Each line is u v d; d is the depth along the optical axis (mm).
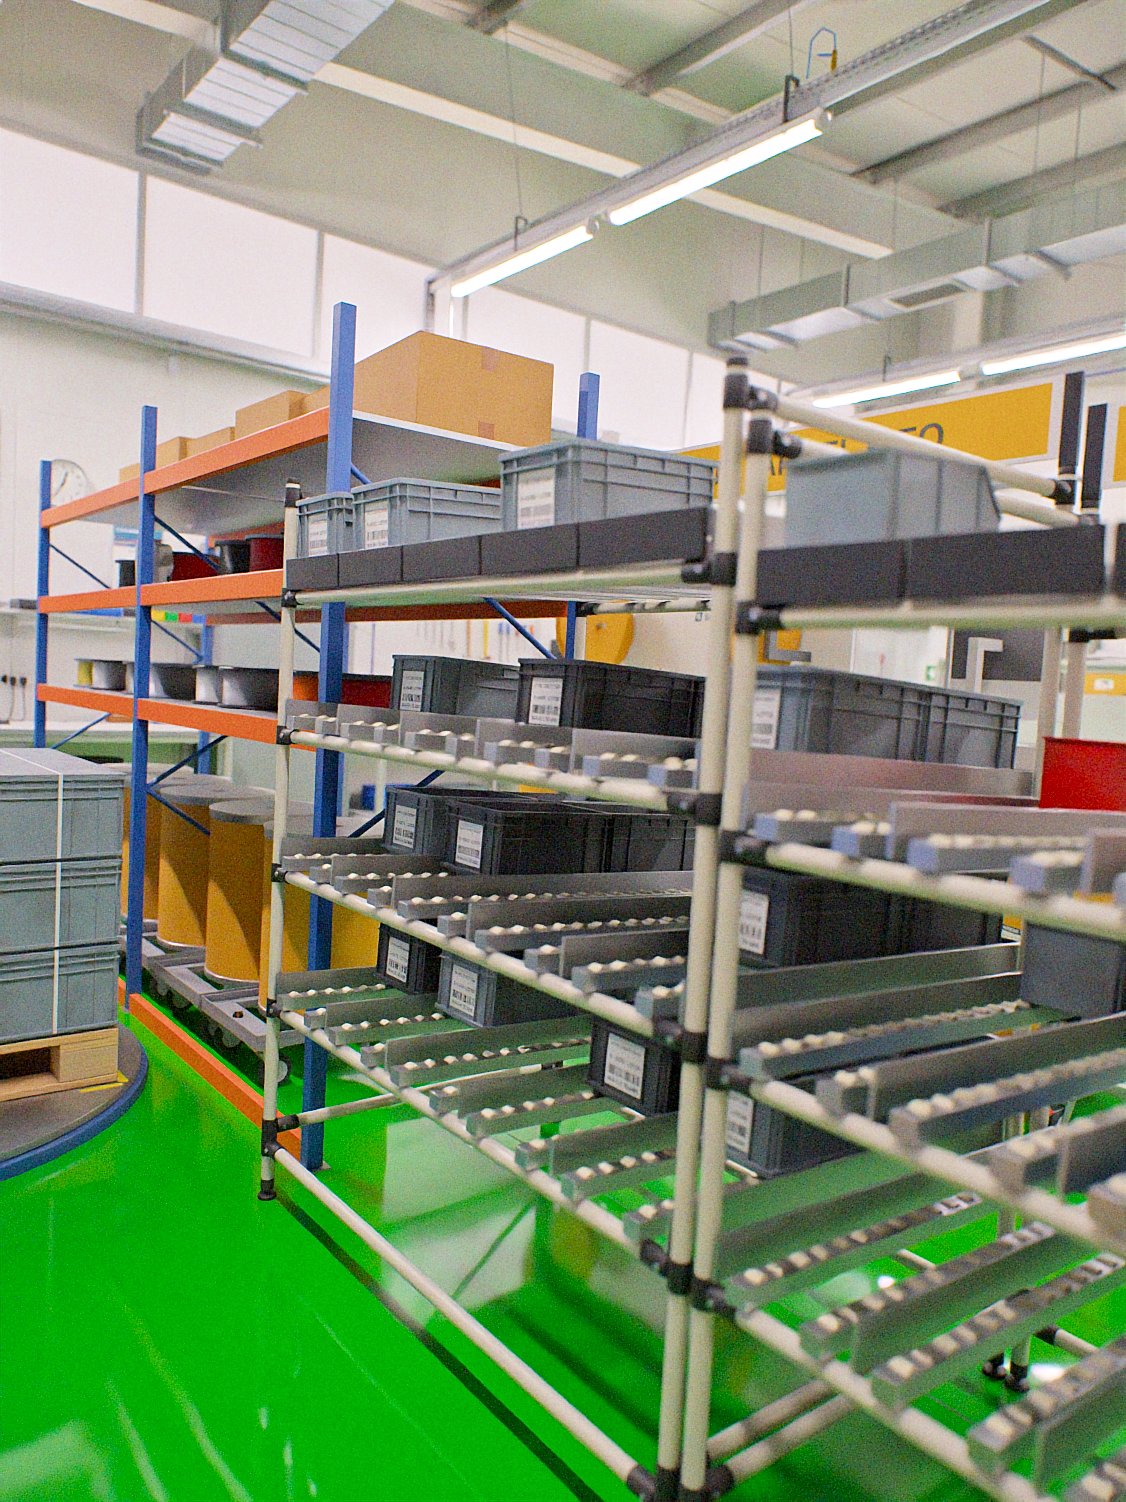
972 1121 1156
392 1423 1701
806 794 1355
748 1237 1356
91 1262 2107
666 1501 1384
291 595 2274
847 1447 1701
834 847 1169
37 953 2718
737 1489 1599
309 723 2275
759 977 1456
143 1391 1744
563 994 1551
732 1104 1624
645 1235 1423
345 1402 1744
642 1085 1771
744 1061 1270
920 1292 1235
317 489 3523
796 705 1531
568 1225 2349
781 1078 1795
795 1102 1221
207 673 3297
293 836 3076
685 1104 1357
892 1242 1450
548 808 2418
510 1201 2443
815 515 1203
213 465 3021
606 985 1524
